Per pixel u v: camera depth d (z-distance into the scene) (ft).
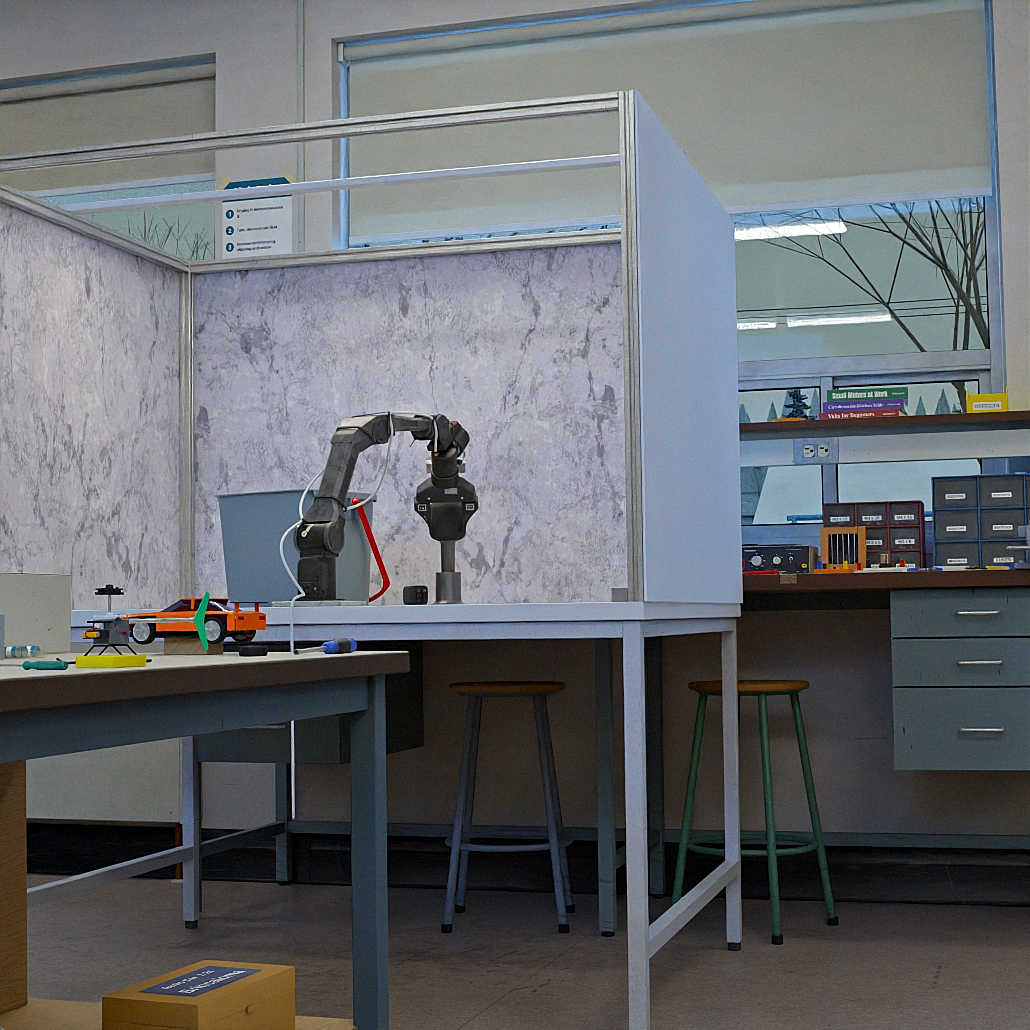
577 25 17.195
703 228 12.585
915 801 15.706
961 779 15.599
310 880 17.313
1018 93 15.768
